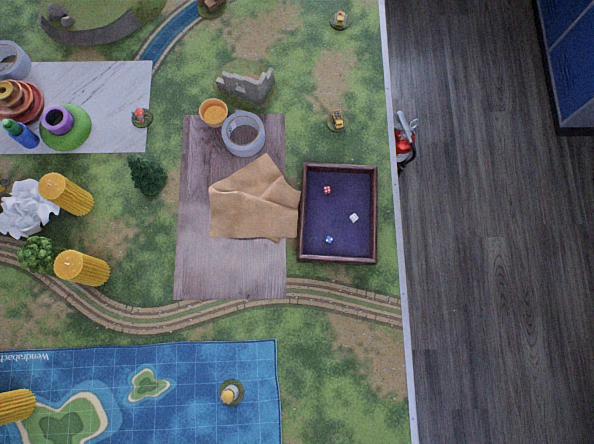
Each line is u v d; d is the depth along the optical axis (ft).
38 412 3.212
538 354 6.114
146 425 3.185
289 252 3.516
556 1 6.680
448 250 6.501
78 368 3.285
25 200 3.501
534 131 6.989
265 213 3.468
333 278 3.460
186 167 3.706
